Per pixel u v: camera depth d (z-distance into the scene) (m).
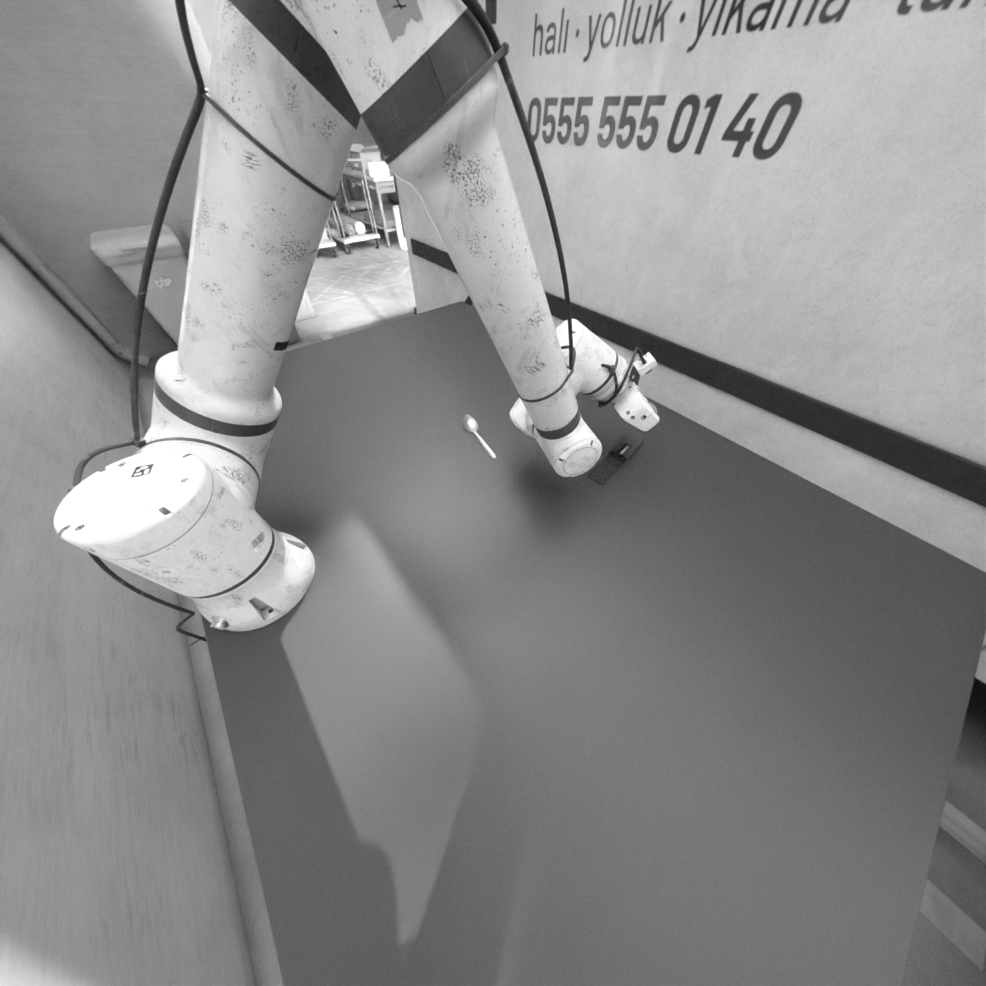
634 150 0.929
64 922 0.580
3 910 0.528
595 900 0.364
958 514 0.794
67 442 1.368
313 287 3.948
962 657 0.528
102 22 1.819
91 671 0.890
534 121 1.100
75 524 0.349
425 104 0.221
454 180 0.264
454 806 0.413
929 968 0.824
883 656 0.529
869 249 0.701
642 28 0.798
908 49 0.565
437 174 0.260
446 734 0.460
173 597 1.405
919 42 0.555
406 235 2.014
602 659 0.524
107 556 0.362
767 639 0.545
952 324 0.668
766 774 0.434
